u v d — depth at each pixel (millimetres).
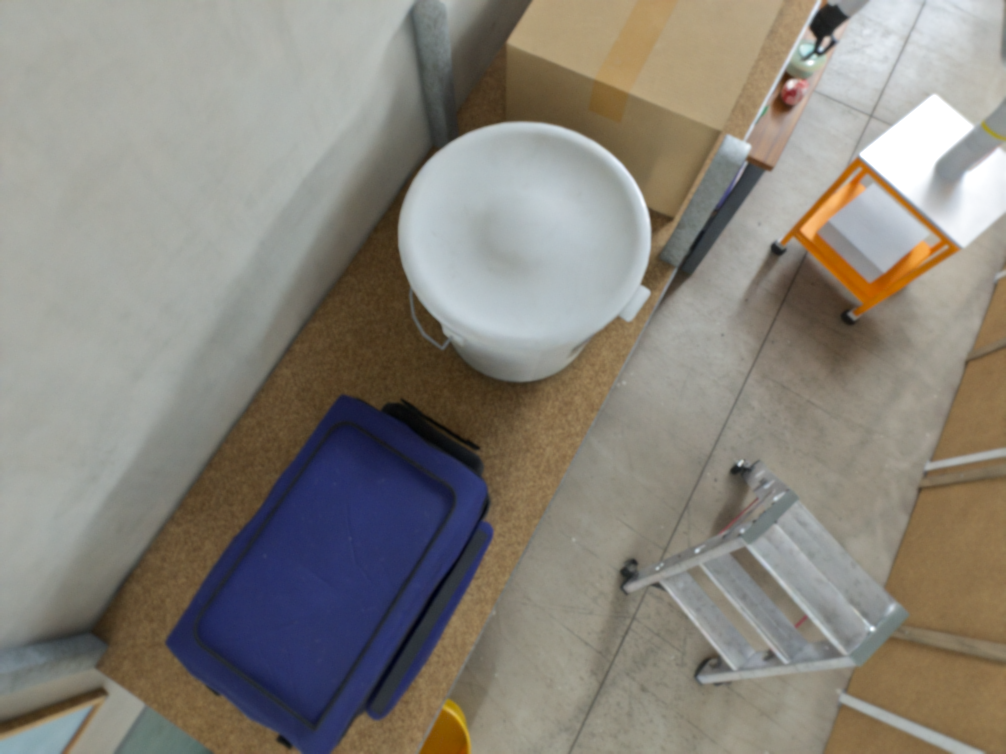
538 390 917
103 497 715
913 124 2171
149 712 1165
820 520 2491
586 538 2470
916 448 2575
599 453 2567
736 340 2709
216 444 891
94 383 612
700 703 2301
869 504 2510
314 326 945
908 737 1905
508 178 730
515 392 916
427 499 673
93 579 779
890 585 2374
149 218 571
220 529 859
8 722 761
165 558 848
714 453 2568
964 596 1987
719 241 2847
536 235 707
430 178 727
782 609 2395
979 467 2241
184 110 546
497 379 921
